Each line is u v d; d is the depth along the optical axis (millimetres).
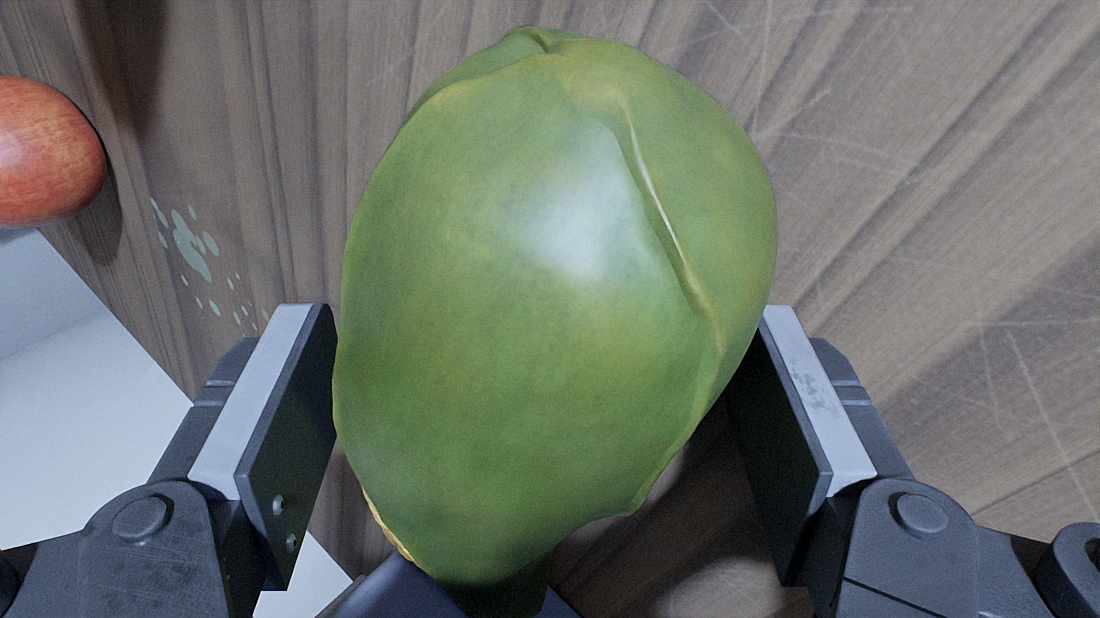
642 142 71
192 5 198
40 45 302
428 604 270
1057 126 81
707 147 77
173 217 300
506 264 73
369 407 95
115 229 378
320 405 105
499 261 73
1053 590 70
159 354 470
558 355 76
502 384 80
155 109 255
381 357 88
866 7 87
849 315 112
